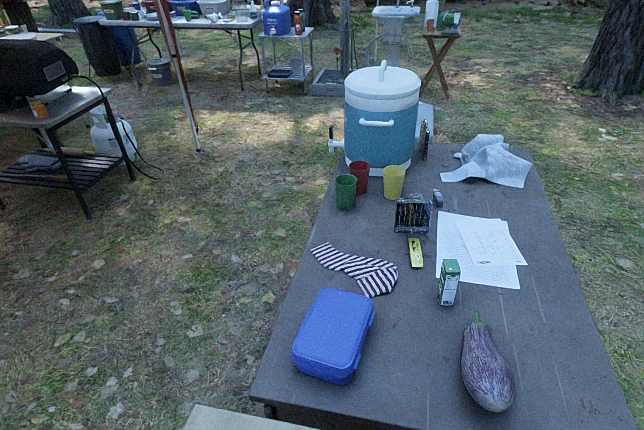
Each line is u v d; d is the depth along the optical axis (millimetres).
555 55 5492
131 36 4926
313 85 4584
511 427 797
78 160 3094
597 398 839
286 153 3568
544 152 3413
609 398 838
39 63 2506
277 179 3224
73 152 3120
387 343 957
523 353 925
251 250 2554
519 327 982
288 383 886
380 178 1545
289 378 895
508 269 1136
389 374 894
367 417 821
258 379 896
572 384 864
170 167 3440
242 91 4857
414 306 1043
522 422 804
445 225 1302
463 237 1242
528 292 1068
